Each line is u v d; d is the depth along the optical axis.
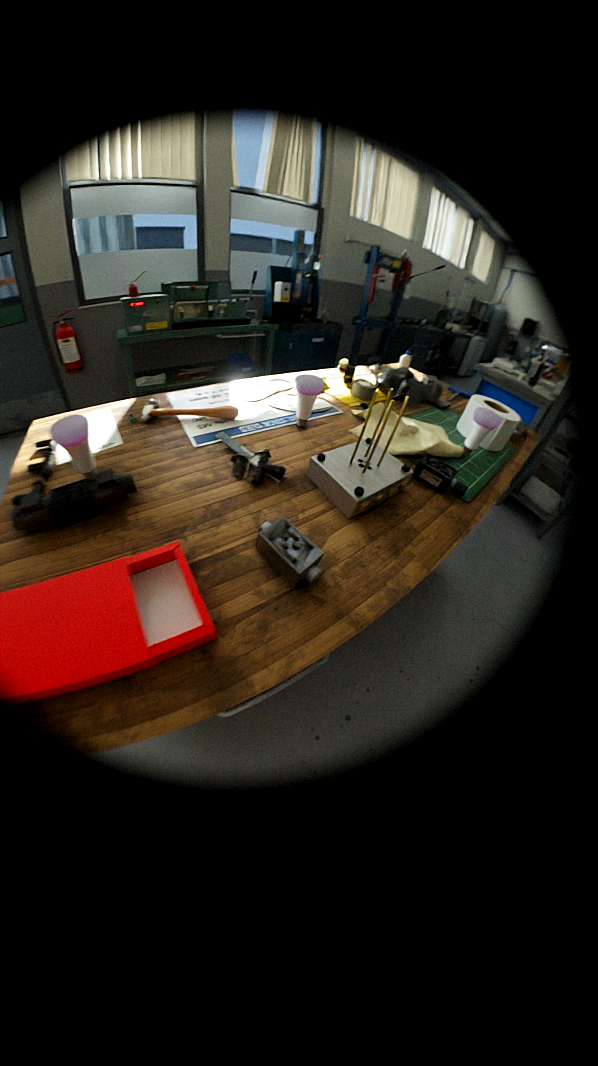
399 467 0.413
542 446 1.089
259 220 1.925
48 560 0.298
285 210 1.936
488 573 1.033
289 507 0.397
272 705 0.690
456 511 0.380
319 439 0.558
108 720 0.162
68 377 1.977
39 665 0.168
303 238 1.927
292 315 2.362
